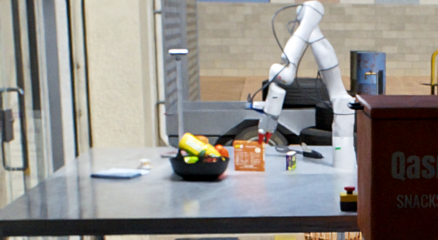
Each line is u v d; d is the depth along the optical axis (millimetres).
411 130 2838
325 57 4459
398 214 2884
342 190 4004
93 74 6594
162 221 3447
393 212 2881
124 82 6629
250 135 9513
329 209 3610
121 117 6674
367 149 2943
